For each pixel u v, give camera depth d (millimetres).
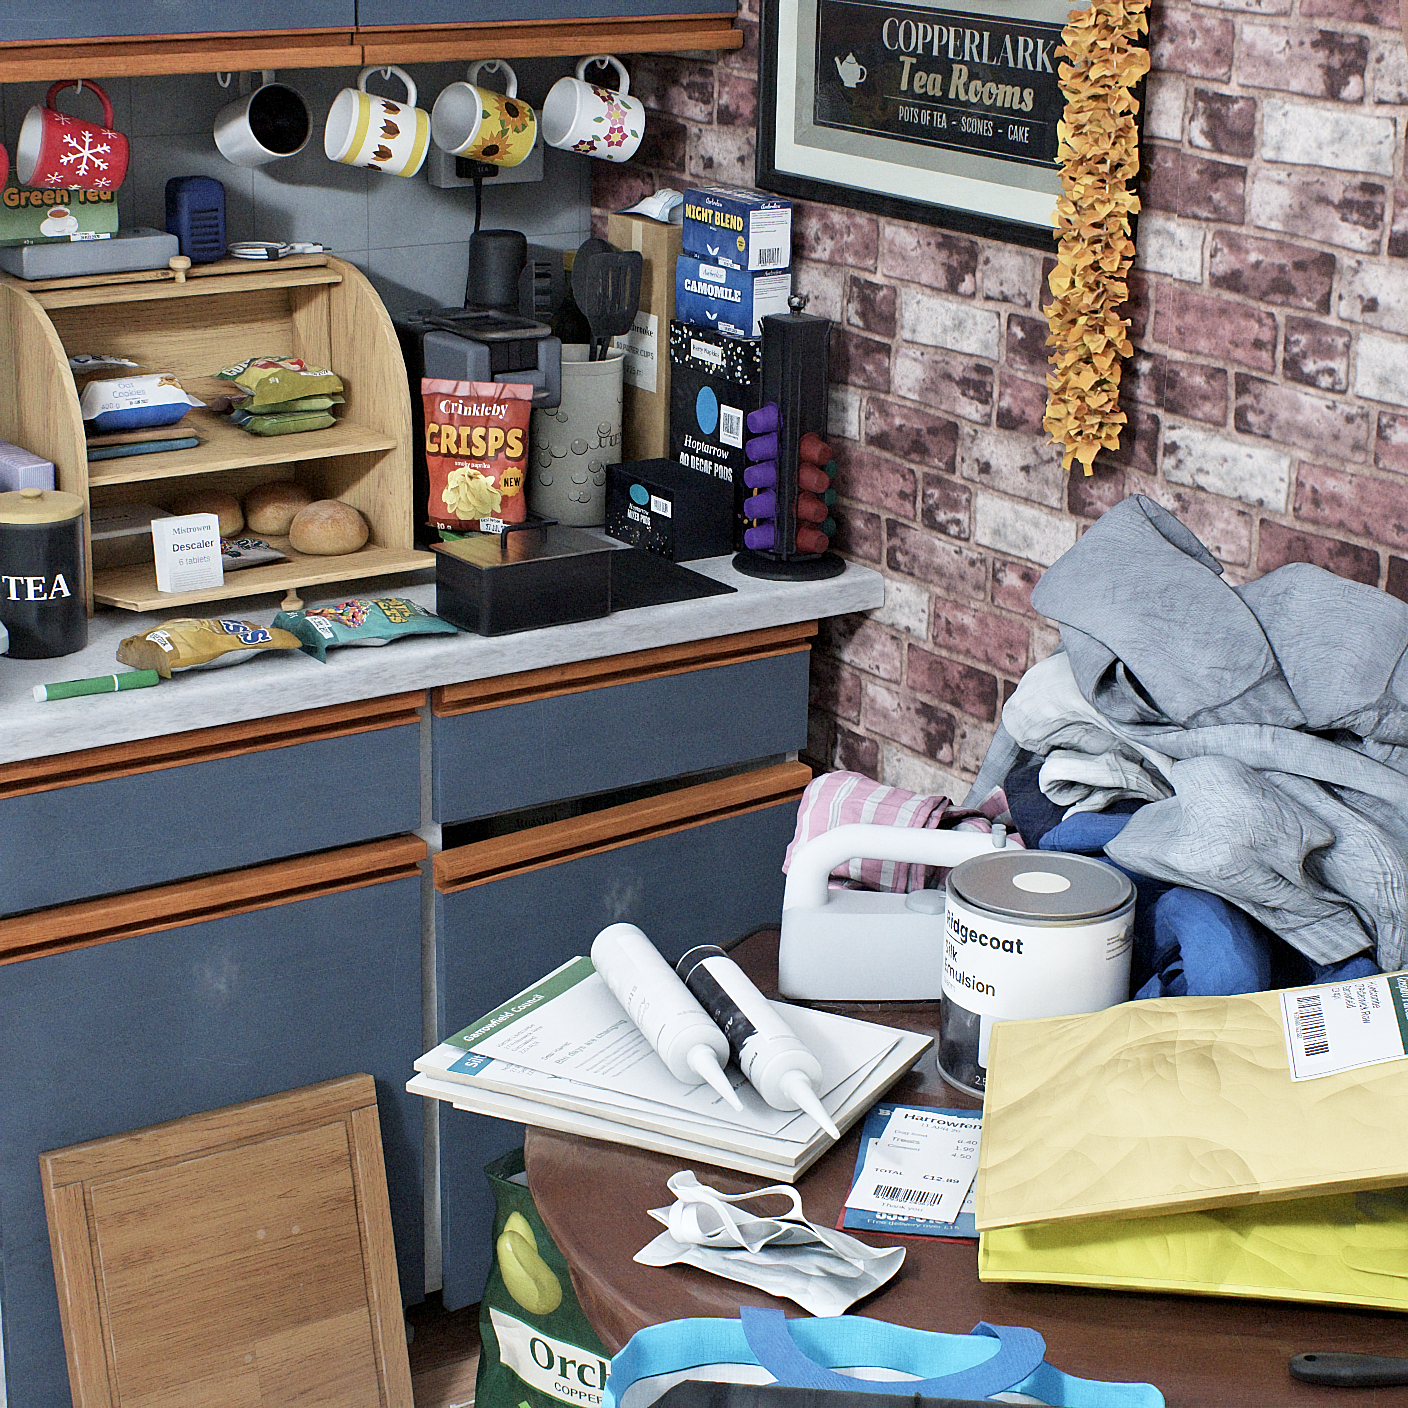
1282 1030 2110
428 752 3186
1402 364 2739
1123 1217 2019
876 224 3338
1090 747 2563
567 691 3244
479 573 3125
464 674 3126
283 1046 3154
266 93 3379
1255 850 2330
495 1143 3331
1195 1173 1996
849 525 3467
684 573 3392
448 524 3309
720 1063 2288
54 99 3127
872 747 3498
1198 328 2949
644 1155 2248
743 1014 2303
